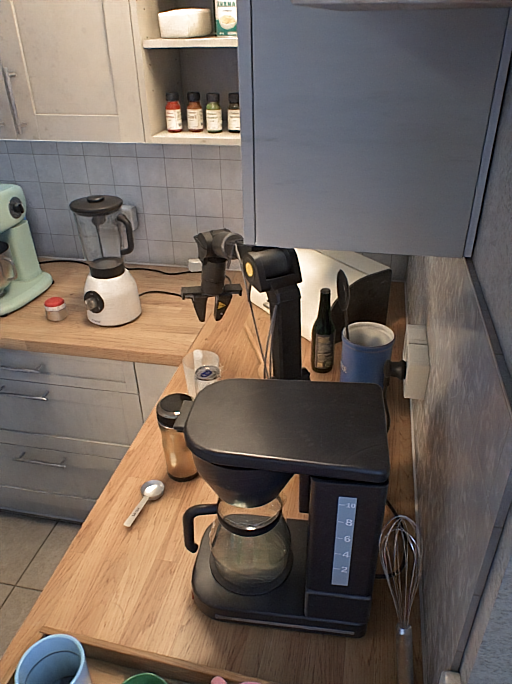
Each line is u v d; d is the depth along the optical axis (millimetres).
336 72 683
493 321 612
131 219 1978
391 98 686
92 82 1490
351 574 742
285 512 1036
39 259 2172
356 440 690
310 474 664
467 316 719
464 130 687
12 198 1768
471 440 625
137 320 1714
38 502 2075
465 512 621
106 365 1668
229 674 738
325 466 654
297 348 1072
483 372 597
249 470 691
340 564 733
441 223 751
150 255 2083
